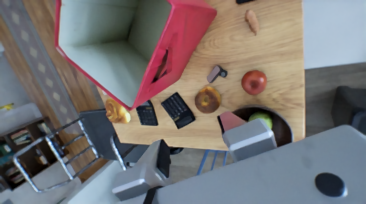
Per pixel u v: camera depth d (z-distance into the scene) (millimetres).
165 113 762
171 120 763
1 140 2633
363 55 625
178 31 357
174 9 282
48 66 2357
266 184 52
